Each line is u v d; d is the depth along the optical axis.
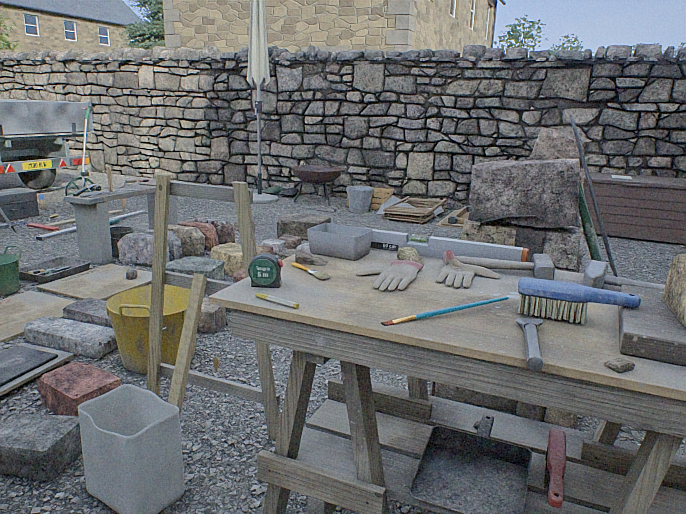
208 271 3.277
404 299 1.205
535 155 3.818
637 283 1.277
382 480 1.271
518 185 1.904
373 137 6.469
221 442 1.898
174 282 1.949
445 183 6.218
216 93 7.203
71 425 1.767
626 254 4.538
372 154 6.497
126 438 1.433
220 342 2.674
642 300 1.112
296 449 1.347
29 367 2.255
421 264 1.456
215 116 7.236
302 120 6.779
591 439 1.483
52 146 6.144
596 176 5.131
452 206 6.243
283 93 6.765
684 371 0.912
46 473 1.664
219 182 7.481
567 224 1.835
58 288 3.282
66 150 6.083
